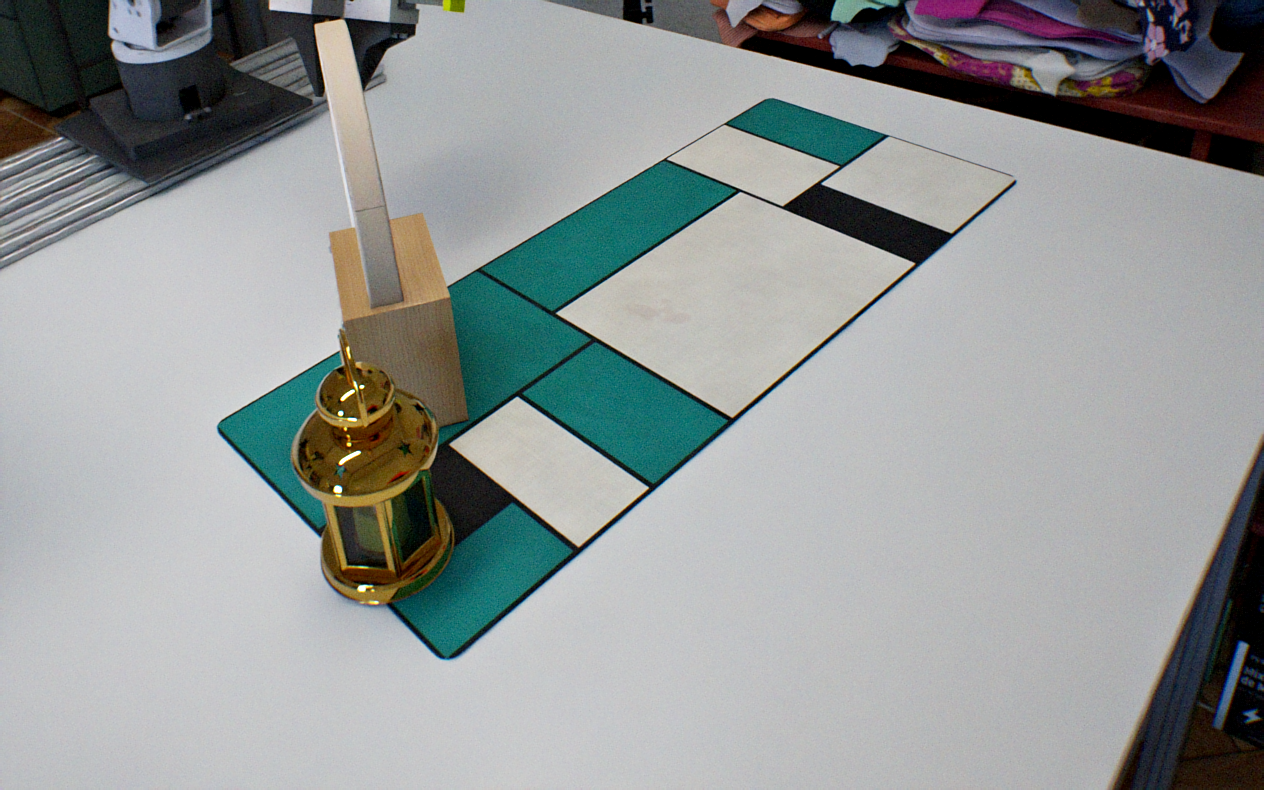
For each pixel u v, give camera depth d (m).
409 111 1.089
